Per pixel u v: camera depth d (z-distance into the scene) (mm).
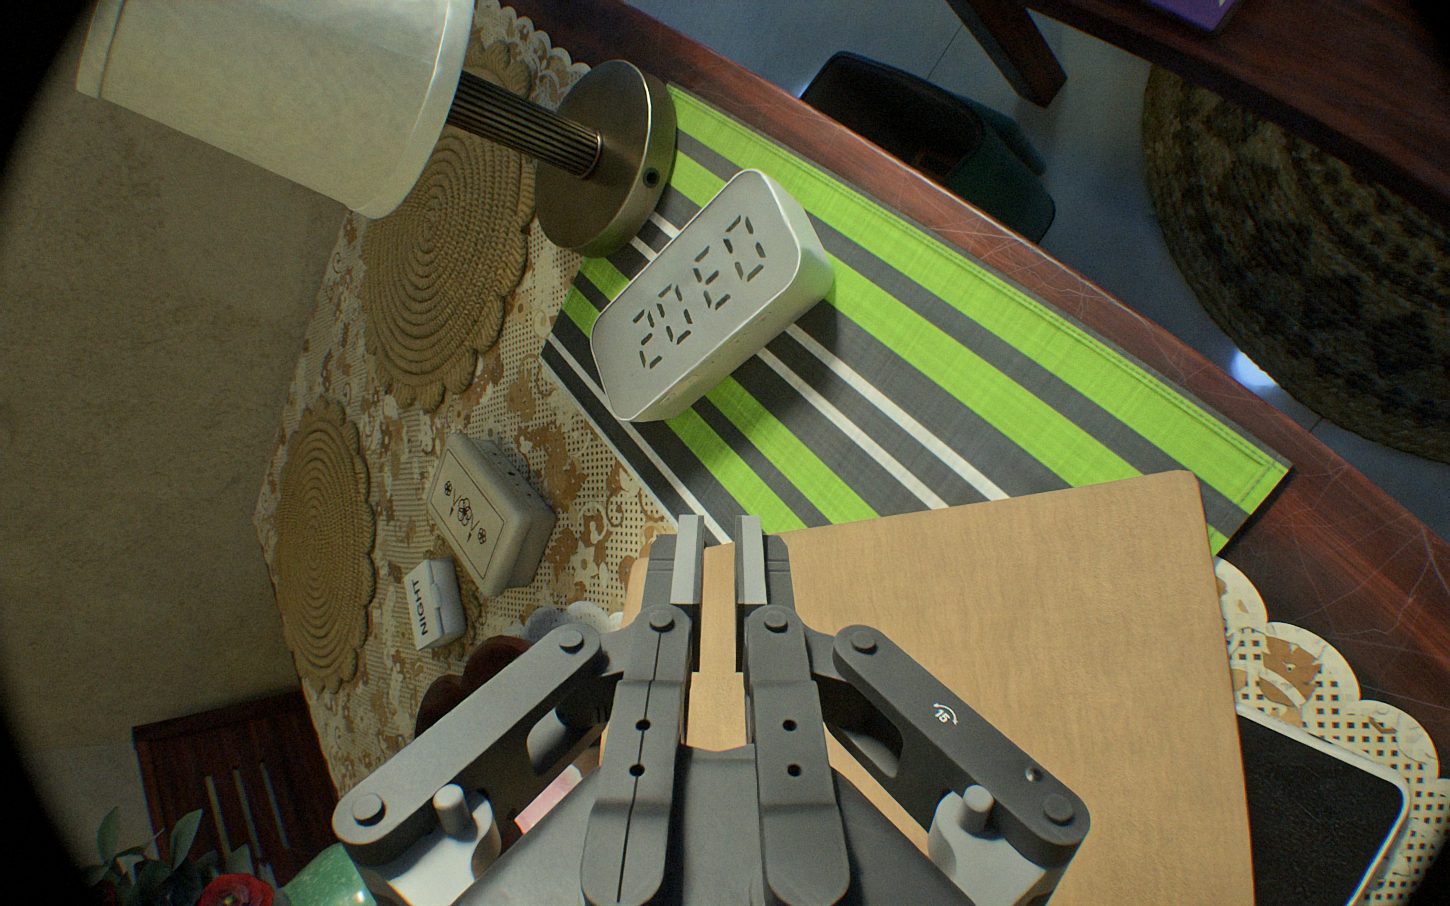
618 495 454
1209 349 873
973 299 305
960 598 297
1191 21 491
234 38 257
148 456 855
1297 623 224
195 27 247
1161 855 233
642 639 143
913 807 133
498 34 594
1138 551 252
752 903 97
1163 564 245
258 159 313
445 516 523
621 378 398
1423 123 404
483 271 561
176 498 919
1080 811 110
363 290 732
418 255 645
